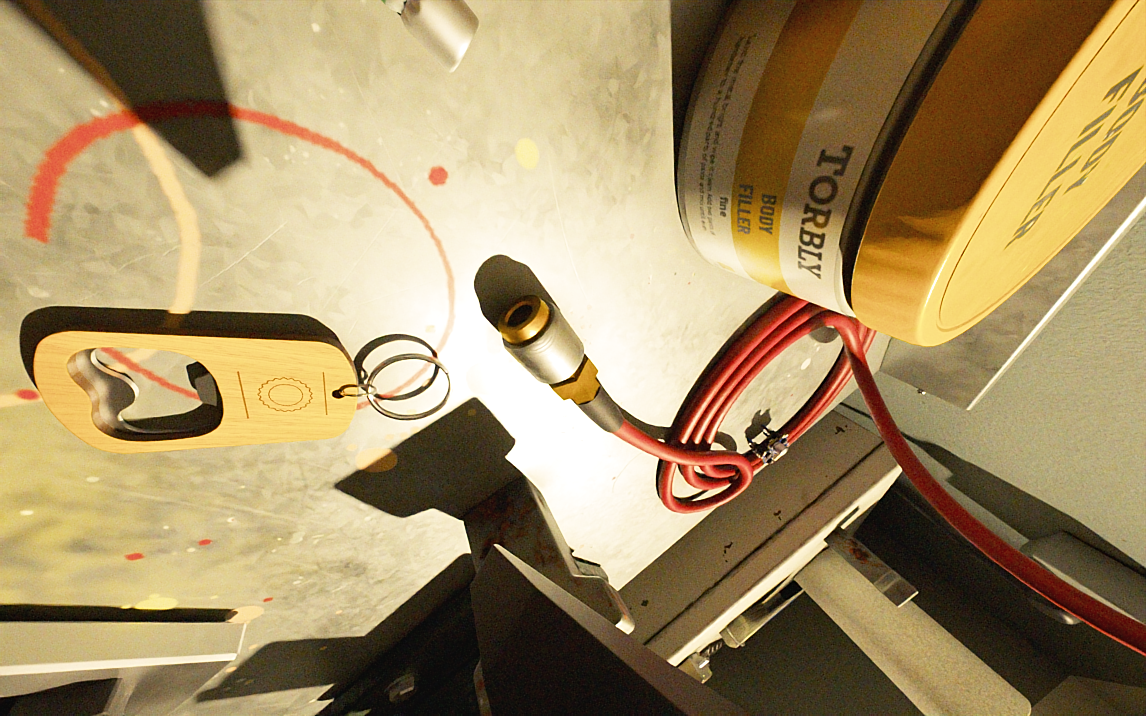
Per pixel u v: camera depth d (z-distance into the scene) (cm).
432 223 10.3
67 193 7.0
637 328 17.2
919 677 44.6
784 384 30.2
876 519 78.5
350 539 16.0
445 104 9.0
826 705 69.8
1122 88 6.8
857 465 42.4
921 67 6.9
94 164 6.9
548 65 9.5
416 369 12.8
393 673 22.1
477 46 8.6
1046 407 31.7
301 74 7.5
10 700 10.4
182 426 10.2
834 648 73.7
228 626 14.4
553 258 12.9
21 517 9.6
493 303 12.7
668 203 13.9
